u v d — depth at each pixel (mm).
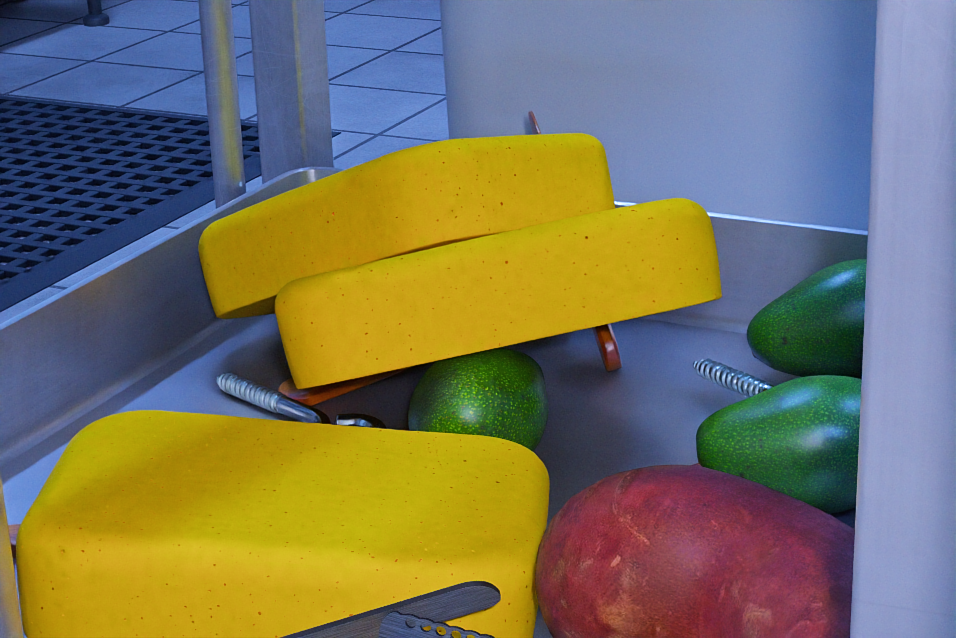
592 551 607
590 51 1137
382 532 682
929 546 395
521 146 888
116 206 2177
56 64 2849
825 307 900
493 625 668
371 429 776
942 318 377
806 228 962
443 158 858
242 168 1049
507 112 1177
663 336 991
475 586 627
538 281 805
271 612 662
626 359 964
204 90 2676
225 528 675
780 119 1099
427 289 801
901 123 367
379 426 879
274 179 1063
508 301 804
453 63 1191
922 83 362
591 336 994
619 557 600
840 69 1072
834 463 770
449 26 1184
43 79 2767
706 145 1125
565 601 615
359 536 677
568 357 969
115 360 950
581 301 806
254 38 1080
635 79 1130
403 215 859
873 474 395
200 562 660
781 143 1104
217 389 946
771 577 569
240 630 666
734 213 1133
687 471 613
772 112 1099
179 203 2182
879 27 363
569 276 806
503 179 875
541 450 869
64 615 667
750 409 786
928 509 392
